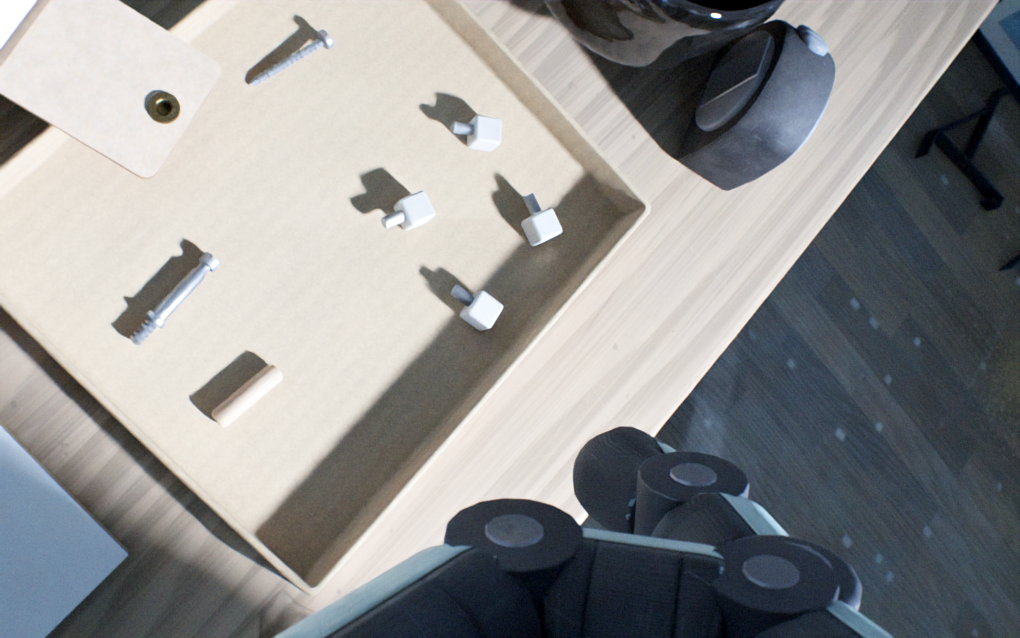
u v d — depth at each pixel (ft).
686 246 1.470
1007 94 5.372
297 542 1.179
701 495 0.636
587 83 1.446
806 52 1.337
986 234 5.244
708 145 1.396
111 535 1.078
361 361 1.242
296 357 1.212
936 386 4.931
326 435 1.212
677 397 1.425
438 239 1.306
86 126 1.089
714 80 1.449
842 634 0.428
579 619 0.471
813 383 4.622
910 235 5.012
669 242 1.459
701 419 4.352
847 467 4.630
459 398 1.285
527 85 1.343
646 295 1.430
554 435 1.342
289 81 1.259
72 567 1.037
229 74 1.230
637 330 1.416
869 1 1.703
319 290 1.235
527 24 1.422
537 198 1.371
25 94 1.066
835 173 1.607
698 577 0.470
